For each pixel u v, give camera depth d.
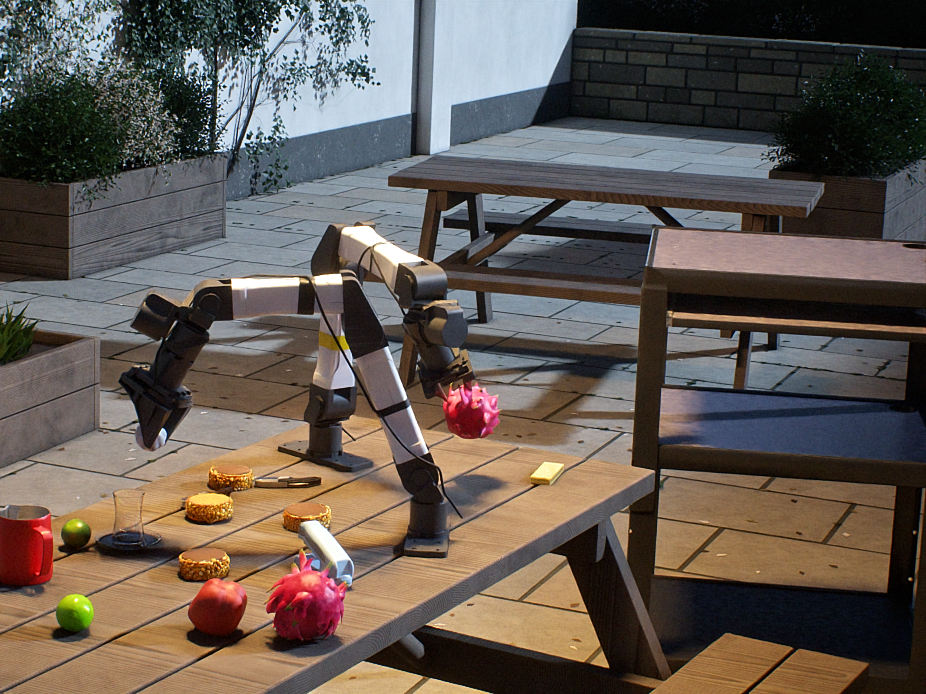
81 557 3.244
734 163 14.507
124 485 6.207
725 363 8.143
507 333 8.564
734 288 4.201
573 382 7.735
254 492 3.628
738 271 4.234
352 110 13.382
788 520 6.079
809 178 10.191
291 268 9.874
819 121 10.226
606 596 3.732
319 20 12.787
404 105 14.145
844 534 5.954
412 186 7.755
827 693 3.549
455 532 3.439
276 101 12.379
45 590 3.087
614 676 3.709
